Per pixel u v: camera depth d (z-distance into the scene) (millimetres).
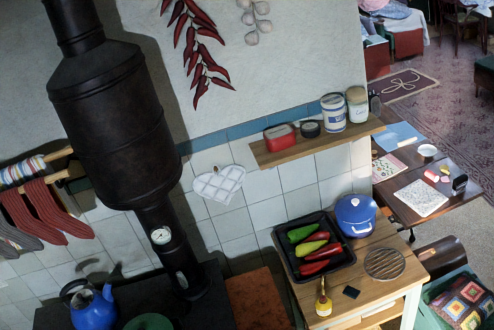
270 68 1280
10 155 1218
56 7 790
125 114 913
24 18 996
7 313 1602
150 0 1073
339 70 1337
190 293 1378
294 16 1198
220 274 1467
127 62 880
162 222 1191
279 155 1297
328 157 1519
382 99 3857
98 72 842
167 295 1435
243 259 1713
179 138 1344
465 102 3490
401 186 1688
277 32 1216
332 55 1300
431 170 1720
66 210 1033
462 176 1517
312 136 1330
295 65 1293
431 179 1665
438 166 1729
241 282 1412
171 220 1215
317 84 1349
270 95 1334
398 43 4313
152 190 1038
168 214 1199
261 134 1397
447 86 3815
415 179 1701
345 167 1566
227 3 1131
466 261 1852
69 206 1134
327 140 1304
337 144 1295
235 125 1361
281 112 1370
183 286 1309
